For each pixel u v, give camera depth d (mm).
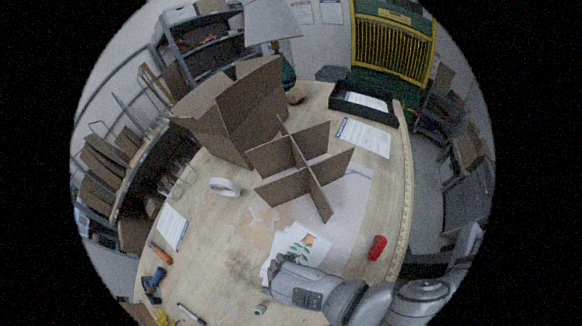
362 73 1062
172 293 209
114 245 945
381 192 312
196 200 418
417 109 1313
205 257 299
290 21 324
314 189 268
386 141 397
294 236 291
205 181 457
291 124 531
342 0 611
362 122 470
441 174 902
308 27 1244
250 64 427
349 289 82
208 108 438
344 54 1410
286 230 311
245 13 289
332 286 102
